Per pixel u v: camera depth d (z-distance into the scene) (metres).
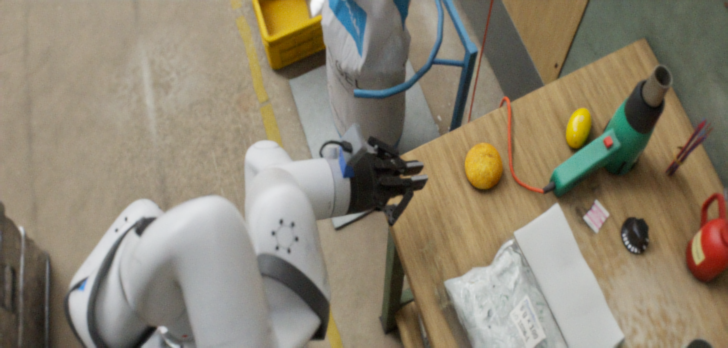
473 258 1.019
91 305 0.625
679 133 1.110
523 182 1.072
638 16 1.207
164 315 0.591
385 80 1.558
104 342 0.638
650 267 1.008
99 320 0.636
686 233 1.031
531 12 1.674
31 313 1.673
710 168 1.081
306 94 2.072
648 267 1.008
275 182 0.664
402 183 0.942
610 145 1.008
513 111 1.127
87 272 0.741
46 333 1.751
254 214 0.639
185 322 0.943
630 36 1.254
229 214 0.545
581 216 1.045
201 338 0.547
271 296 0.645
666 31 1.129
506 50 1.909
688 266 1.004
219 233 0.532
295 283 0.625
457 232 1.037
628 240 1.018
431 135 2.011
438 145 1.100
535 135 1.108
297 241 0.634
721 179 1.075
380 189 0.919
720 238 0.922
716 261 0.929
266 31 1.992
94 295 0.629
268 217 0.629
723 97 1.015
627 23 1.252
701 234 0.963
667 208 1.050
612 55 1.178
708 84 1.047
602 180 1.072
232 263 0.537
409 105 2.054
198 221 0.526
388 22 1.388
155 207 0.792
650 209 1.050
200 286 0.531
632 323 0.971
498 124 1.116
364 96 1.489
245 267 0.549
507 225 1.041
